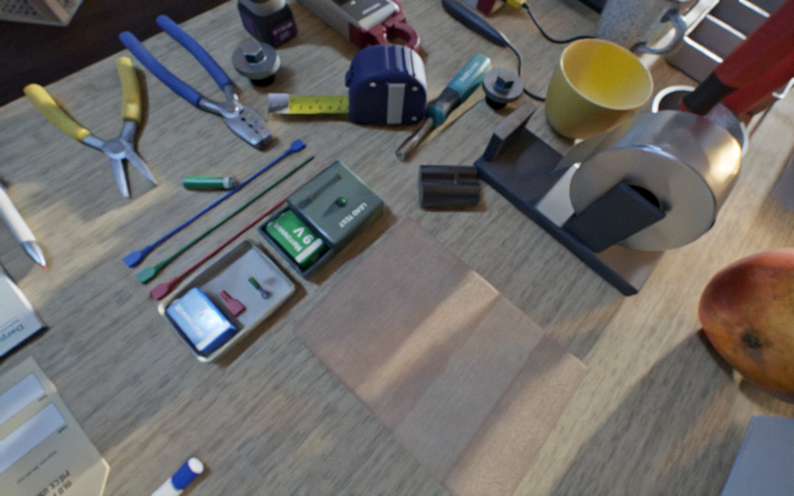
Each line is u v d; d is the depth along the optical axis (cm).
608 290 30.2
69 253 26.6
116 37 137.9
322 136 33.3
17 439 21.7
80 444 22.0
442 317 27.3
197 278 25.6
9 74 125.8
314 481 22.7
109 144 29.6
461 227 31.1
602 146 24.5
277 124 33.3
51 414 22.4
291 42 37.7
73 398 23.0
